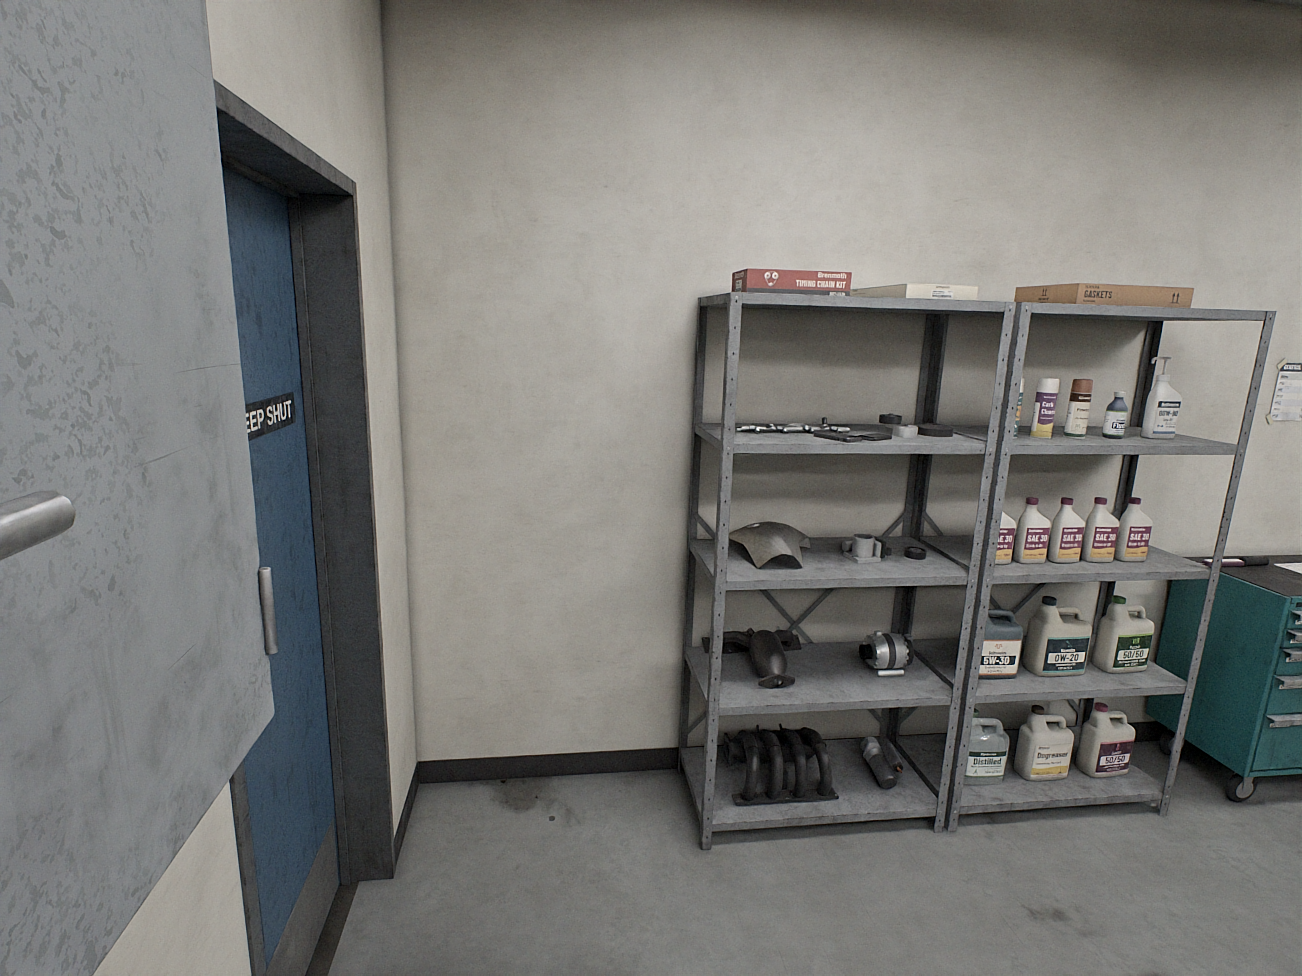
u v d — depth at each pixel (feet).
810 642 9.324
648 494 8.610
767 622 9.208
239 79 3.845
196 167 1.246
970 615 7.827
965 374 8.812
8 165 0.811
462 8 7.208
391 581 7.540
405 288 7.726
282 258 5.817
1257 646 8.604
